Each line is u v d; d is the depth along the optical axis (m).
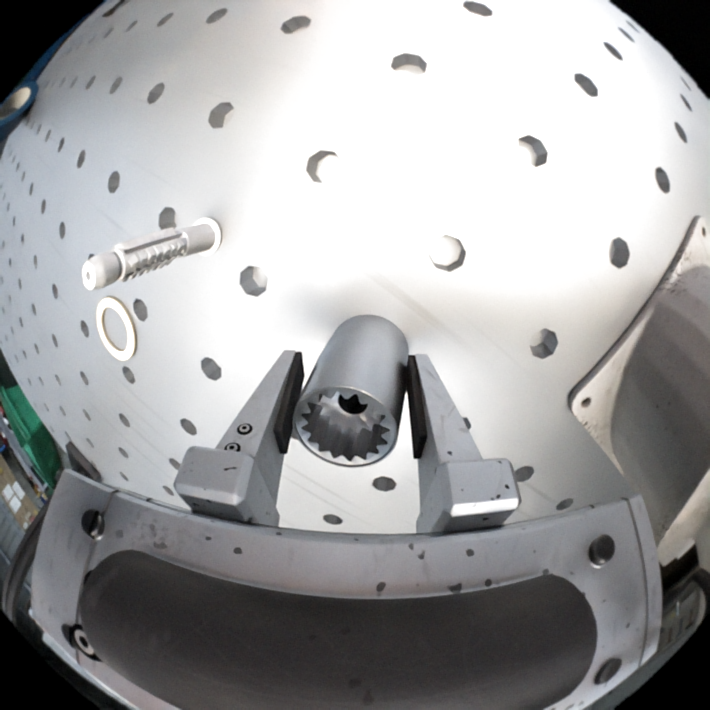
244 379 0.138
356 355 0.086
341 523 0.178
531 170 0.080
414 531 0.170
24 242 0.129
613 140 0.062
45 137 0.081
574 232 0.085
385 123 0.082
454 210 0.092
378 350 0.091
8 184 0.100
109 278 0.062
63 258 0.128
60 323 0.154
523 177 0.082
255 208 0.103
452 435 0.067
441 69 0.068
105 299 0.132
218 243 0.109
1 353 0.762
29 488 3.411
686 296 0.063
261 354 0.130
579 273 0.091
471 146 0.081
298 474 0.161
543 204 0.084
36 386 0.217
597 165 0.070
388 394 0.078
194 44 0.065
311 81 0.077
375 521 0.170
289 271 0.112
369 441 0.087
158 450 0.184
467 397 0.122
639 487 0.077
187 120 0.087
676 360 0.063
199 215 0.106
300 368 0.097
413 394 0.086
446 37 0.059
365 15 0.058
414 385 0.087
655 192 0.065
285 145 0.090
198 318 0.128
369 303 0.112
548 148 0.074
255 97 0.081
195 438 0.166
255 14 0.058
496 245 0.095
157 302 0.128
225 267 0.115
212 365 0.149
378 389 0.077
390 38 0.064
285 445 0.078
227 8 0.053
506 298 0.102
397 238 0.100
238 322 0.125
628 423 0.090
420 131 0.082
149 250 0.075
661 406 0.068
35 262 0.138
